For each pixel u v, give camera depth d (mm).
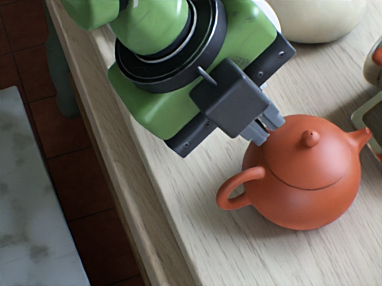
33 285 655
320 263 612
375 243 623
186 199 641
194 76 452
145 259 649
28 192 705
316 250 618
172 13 437
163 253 636
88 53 750
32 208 696
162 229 648
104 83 730
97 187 1602
